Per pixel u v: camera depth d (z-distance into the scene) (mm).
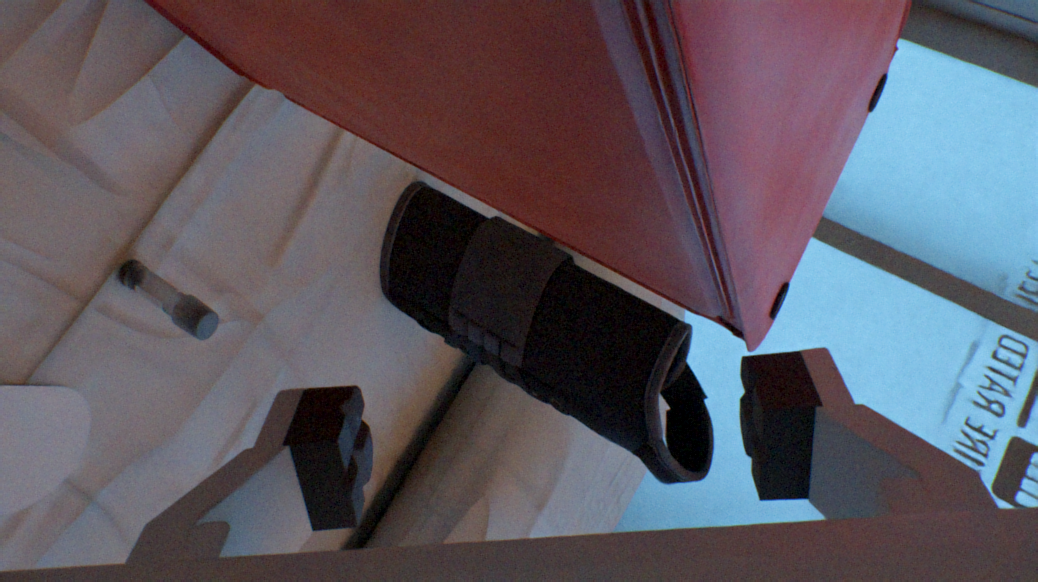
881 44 237
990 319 1274
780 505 1230
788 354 145
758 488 142
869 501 128
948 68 1452
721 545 100
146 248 378
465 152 251
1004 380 1240
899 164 1401
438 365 698
